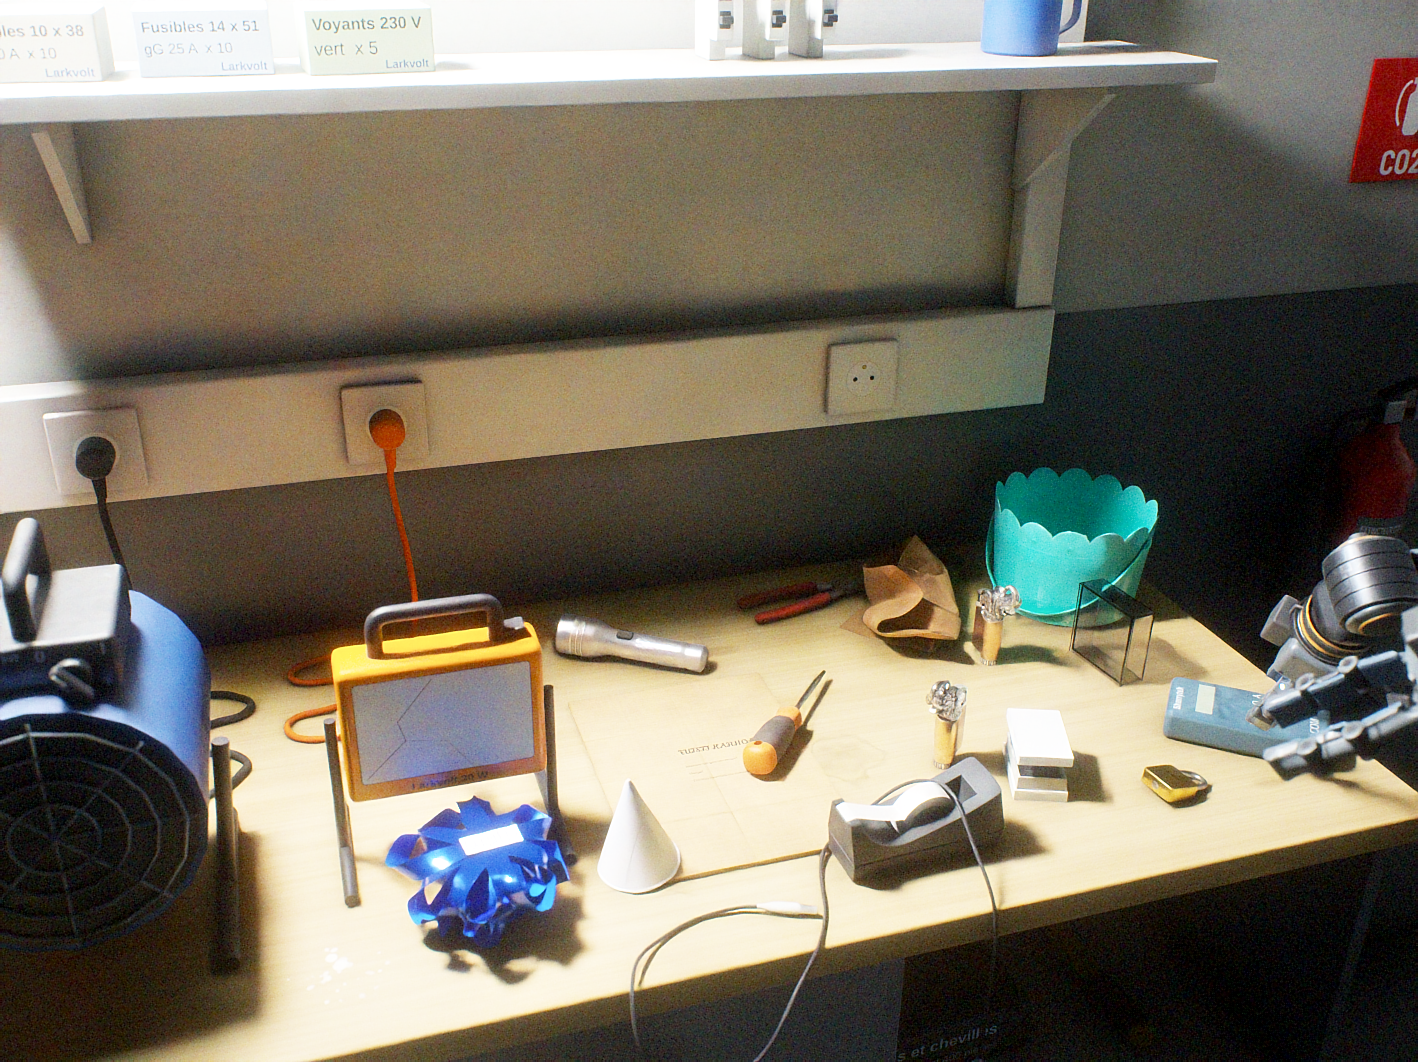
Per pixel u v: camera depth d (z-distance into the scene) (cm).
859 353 156.8
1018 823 126.4
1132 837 124.7
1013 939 170.8
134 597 112.7
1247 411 184.2
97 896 101.4
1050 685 147.9
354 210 138.3
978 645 151.6
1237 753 136.9
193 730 104.6
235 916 111.8
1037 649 154.7
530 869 111.0
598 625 150.0
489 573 159.8
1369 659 94.4
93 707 96.5
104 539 144.4
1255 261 174.6
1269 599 189.8
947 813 120.1
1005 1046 153.4
